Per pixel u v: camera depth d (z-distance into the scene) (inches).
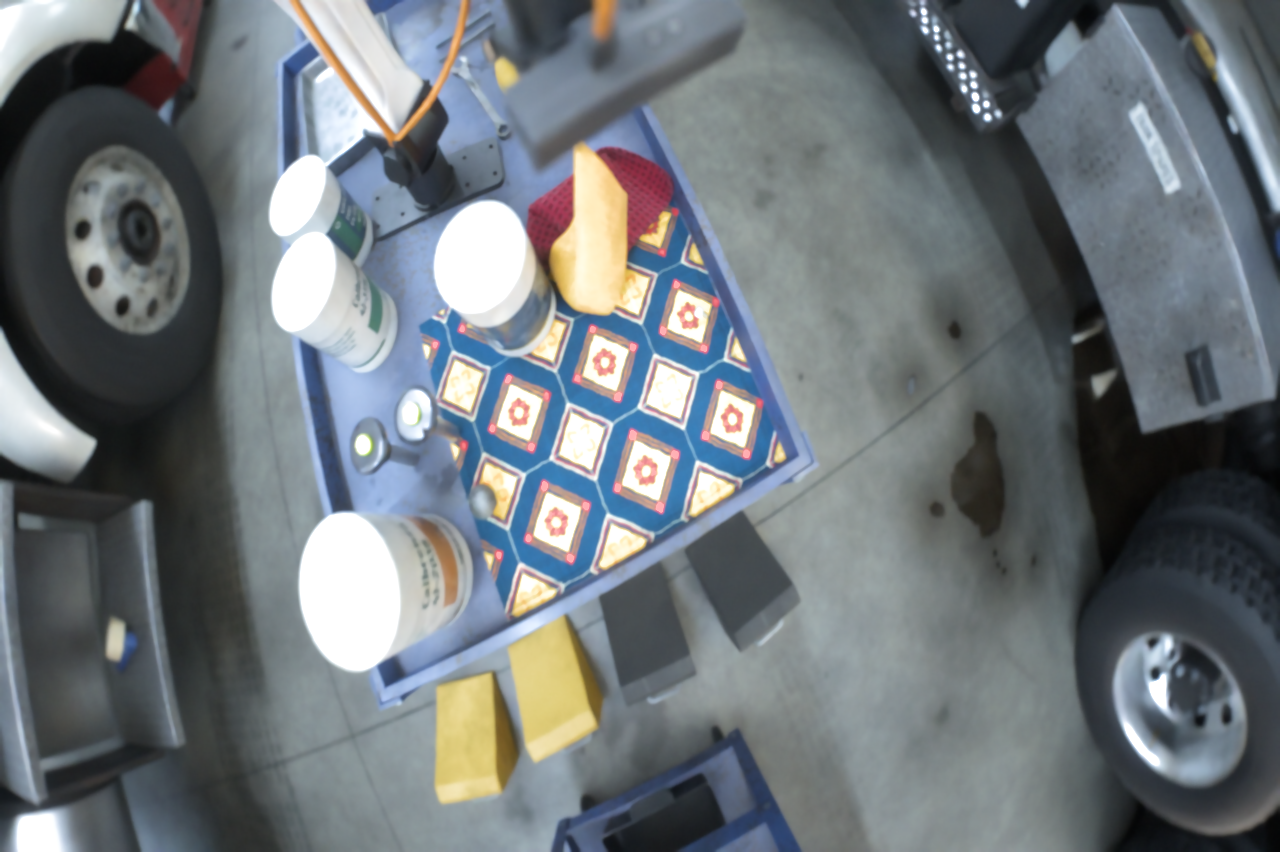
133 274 35.45
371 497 19.40
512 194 21.78
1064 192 34.97
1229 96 16.49
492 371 20.29
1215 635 21.82
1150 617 32.11
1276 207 14.53
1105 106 25.91
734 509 17.99
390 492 19.45
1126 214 27.89
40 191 19.76
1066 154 32.88
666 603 46.94
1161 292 26.09
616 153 21.47
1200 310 21.78
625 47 6.90
